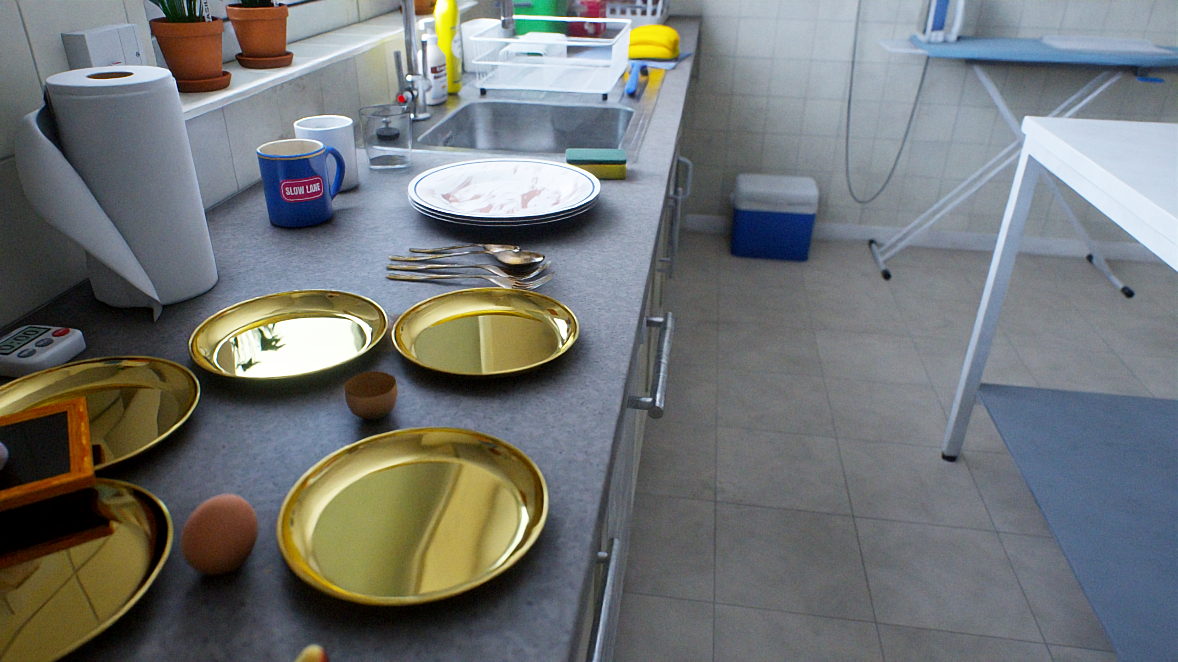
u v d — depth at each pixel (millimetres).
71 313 822
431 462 612
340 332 793
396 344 740
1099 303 3031
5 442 584
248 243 999
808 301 3000
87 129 748
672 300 2986
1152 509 1624
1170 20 3006
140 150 772
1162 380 2533
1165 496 1662
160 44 1088
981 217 3442
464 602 491
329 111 1436
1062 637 1621
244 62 1272
